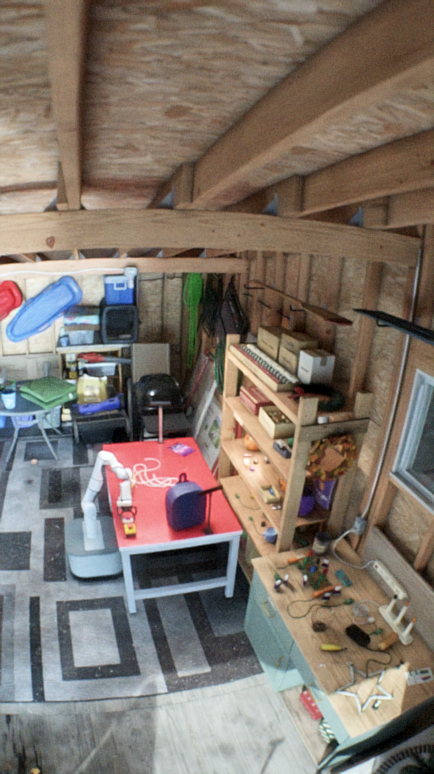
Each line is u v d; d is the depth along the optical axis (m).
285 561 2.385
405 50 0.346
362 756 1.664
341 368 2.713
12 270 3.401
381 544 2.168
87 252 4.341
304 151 1.103
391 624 1.863
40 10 0.356
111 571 3.065
